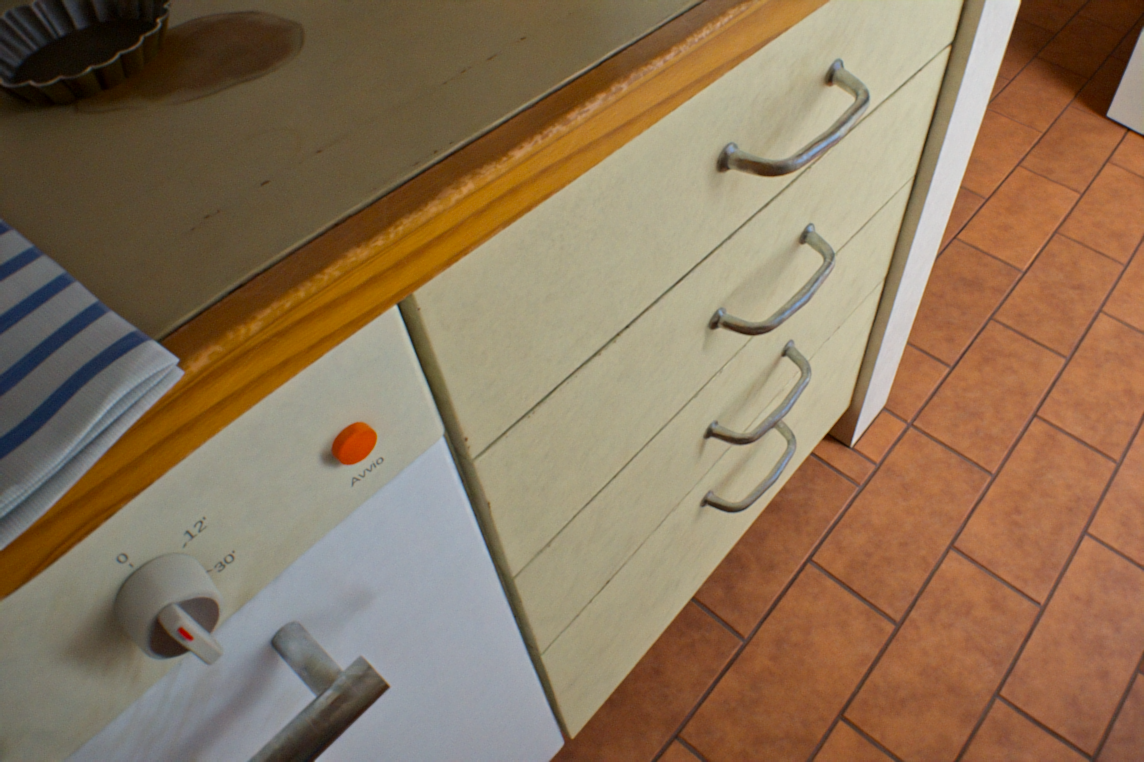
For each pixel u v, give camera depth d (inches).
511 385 18.09
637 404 23.99
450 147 13.38
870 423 52.65
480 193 13.13
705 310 24.57
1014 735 40.38
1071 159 71.01
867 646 43.32
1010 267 62.13
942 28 28.97
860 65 24.78
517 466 20.11
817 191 27.10
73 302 10.78
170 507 11.97
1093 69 80.73
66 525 9.72
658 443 26.87
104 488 9.99
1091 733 40.33
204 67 14.81
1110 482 50.21
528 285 16.74
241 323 10.85
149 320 10.84
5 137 13.53
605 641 32.89
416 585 19.23
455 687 23.79
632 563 30.78
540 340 18.12
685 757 39.57
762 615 44.34
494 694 26.47
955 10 29.14
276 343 11.33
